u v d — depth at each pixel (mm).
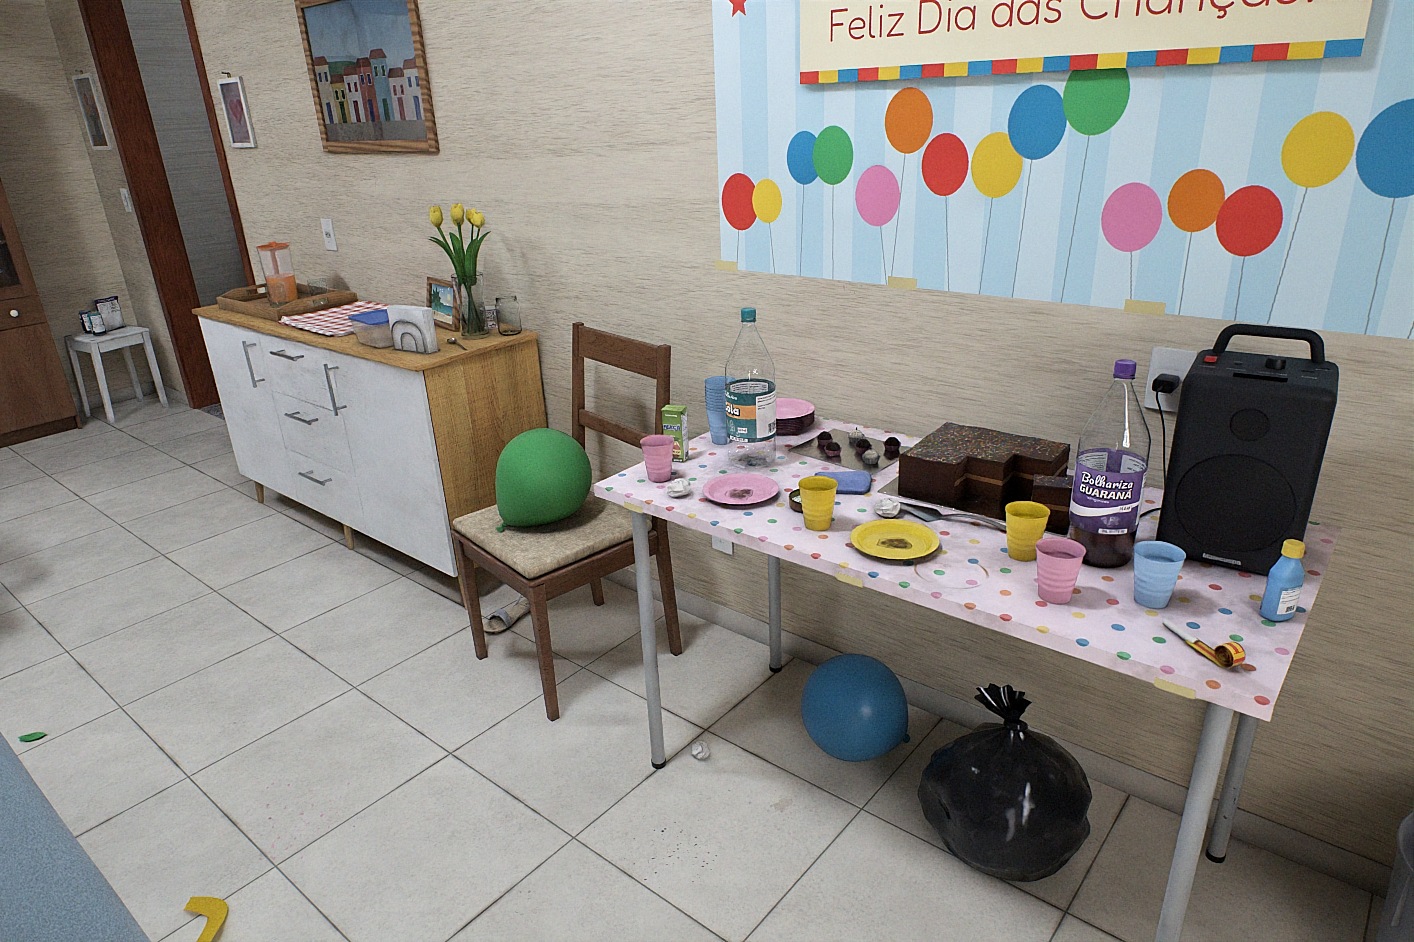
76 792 2138
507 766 2159
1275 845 1799
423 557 2837
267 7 3186
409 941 1713
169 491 3872
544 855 1897
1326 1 1314
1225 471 1358
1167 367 1636
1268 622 1274
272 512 3615
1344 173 1382
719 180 2157
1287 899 1706
